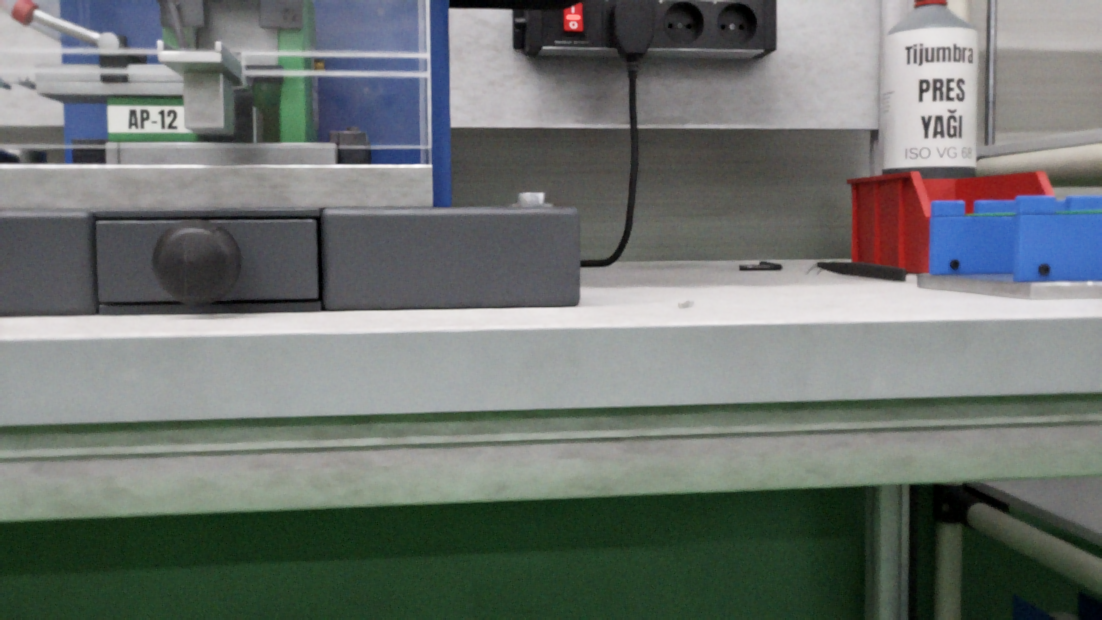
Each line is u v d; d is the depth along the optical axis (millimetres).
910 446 441
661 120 1125
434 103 635
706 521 1231
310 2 576
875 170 1170
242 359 377
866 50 1149
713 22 1077
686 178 1324
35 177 465
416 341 384
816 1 1138
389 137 633
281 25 529
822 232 1352
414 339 384
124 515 397
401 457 414
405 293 469
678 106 1126
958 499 1152
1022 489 1125
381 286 467
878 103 1155
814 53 1142
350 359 382
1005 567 1284
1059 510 1041
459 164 1286
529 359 390
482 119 1100
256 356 377
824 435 436
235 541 1162
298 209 461
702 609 1237
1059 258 516
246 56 547
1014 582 1287
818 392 405
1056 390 418
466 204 1290
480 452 418
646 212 1320
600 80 1113
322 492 405
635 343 395
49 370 368
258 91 566
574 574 1214
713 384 400
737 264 1043
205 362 375
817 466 431
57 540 1137
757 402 403
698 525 1230
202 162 505
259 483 402
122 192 470
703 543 1232
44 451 391
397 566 1187
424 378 385
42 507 392
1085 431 451
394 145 633
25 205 465
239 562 1164
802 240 1349
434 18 631
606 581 1220
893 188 822
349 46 626
